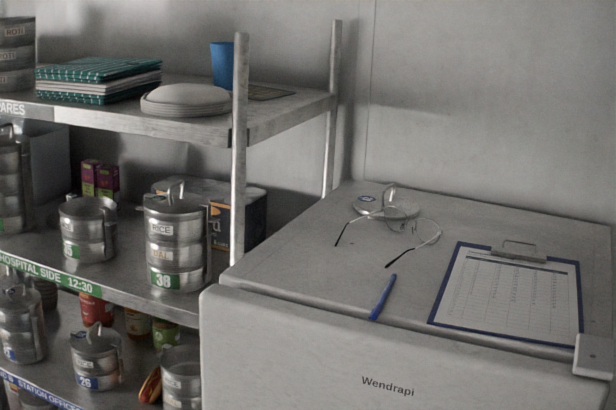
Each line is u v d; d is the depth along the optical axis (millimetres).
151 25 1663
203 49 1622
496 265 1098
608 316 938
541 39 1296
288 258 1103
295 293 990
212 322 985
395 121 1480
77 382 1583
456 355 847
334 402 938
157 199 1332
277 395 977
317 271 1061
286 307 953
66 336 1803
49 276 1405
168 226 1276
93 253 1423
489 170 1424
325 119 1547
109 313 1850
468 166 1441
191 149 1720
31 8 1816
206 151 1703
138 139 1781
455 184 1465
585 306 970
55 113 1263
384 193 1306
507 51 1333
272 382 973
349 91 1503
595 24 1237
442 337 911
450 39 1376
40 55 1848
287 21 1513
